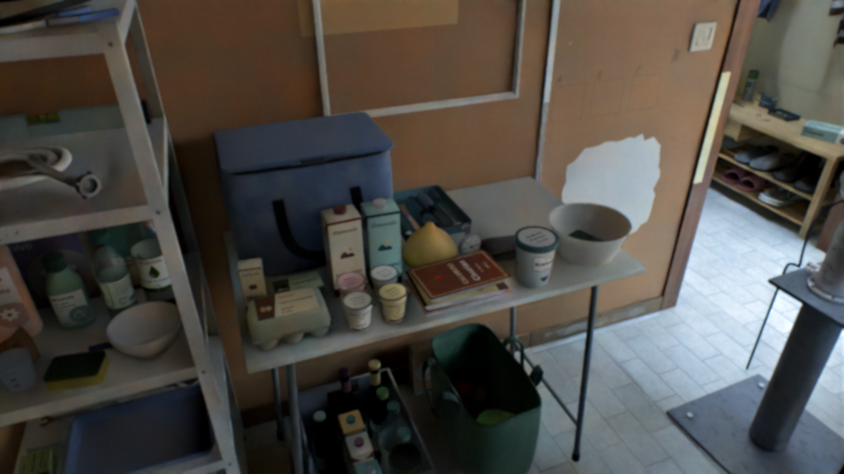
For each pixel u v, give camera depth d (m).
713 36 1.790
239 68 1.346
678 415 1.900
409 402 1.973
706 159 2.041
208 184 1.453
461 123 1.629
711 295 2.474
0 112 1.217
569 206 1.428
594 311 1.446
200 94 1.343
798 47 3.003
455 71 1.545
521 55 1.576
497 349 1.849
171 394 1.417
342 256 1.209
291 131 1.330
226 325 1.676
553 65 1.645
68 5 0.974
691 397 1.983
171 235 0.984
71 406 1.078
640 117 1.854
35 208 0.936
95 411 1.364
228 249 1.427
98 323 1.249
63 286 1.178
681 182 2.071
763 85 3.234
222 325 1.671
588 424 1.887
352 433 1.628
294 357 1.101
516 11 1.524
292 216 1.247
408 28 1.443
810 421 1.876
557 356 2.160
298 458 1.320
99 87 1.261
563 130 1.769
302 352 1.109
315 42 1.378
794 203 3.022
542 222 1.531
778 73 3.136
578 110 1.753
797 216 2.903
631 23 1.670
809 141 2.760
